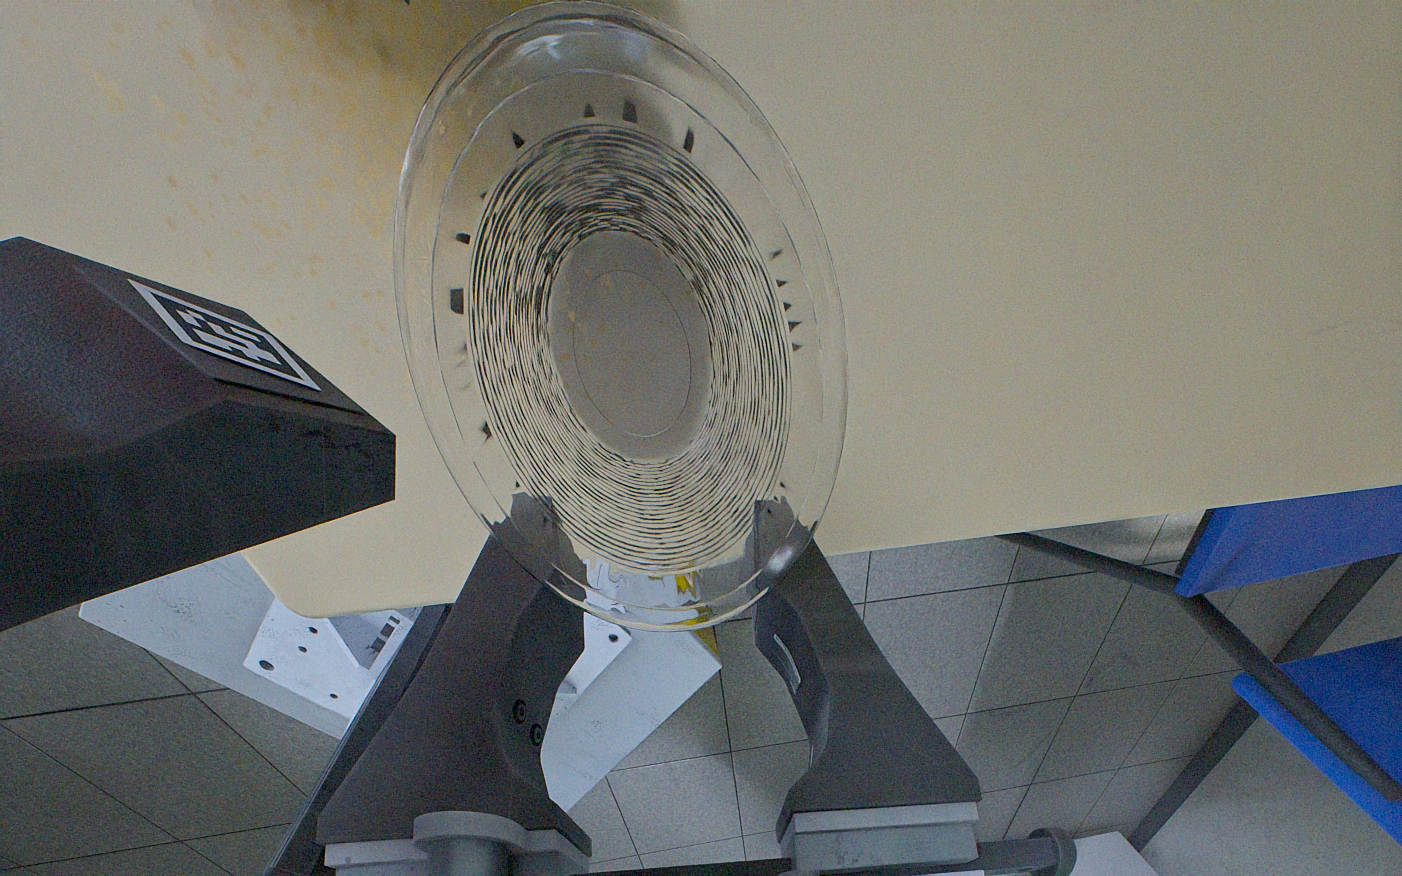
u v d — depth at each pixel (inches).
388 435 2.67
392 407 5.41
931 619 38.80
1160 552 38.42
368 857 3.44
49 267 2.01
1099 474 7.43
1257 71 4.87
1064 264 5.63
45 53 3.67
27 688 30.00
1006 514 7.60
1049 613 40.57
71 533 1.98
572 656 4.86
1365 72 5.01
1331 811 47.73
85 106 3.85
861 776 3.96
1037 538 29.01
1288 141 5.26
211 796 37.83
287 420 2.29
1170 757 59.12
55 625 27.96
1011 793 58.15
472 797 3.58
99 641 28.94
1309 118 5.17
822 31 4.24
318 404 2.46
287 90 3.96
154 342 2.06
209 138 4.05
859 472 6.78
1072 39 4.52
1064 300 5.86
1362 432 7.75
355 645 13.85
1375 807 16.59
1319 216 5.76
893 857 3.96
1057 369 6.35
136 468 2.01
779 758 46.62
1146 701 50.88
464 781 3.60
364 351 5.07
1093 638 43.41
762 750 45.45
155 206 4.23
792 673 4.84
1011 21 4.39
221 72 3.86
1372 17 4.77
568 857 3.85
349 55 3.90
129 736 33.30
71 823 37.19
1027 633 41.61
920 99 4.60
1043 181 5.13
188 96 3.90
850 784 3.94
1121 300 5.97
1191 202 5.46
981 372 6.22
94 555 2.07
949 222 5.21
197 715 33.16
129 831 38.67
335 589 6.58
